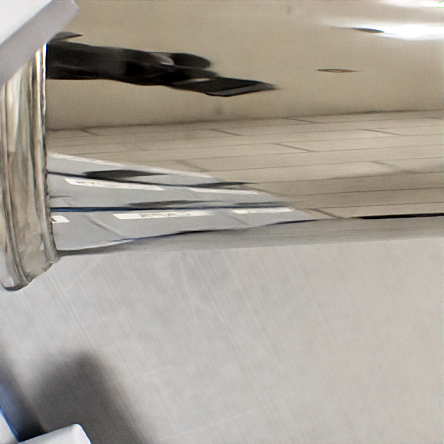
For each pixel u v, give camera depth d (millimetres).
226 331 320
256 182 209
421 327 317
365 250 309
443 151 208
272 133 203
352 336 319
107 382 329
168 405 331
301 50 198
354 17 198
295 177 209
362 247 308
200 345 323
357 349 321
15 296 319
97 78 195
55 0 68
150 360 325
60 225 214
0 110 190
